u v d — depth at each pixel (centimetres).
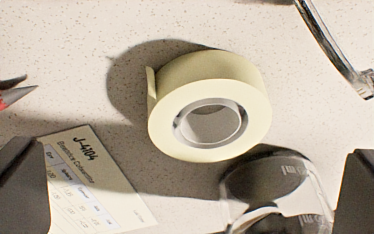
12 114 19.7
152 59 18.0
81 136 21.1
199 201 26.7
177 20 16.6
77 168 23.0
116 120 20.6
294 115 21.4
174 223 28.6
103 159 22.6
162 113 17.7
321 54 18.5
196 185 25.4
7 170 9.9
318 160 24.5
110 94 19.3
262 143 22.9
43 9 15.8
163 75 17.9
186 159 20.2
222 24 16.9
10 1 15.4
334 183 26.5
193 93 17.0
